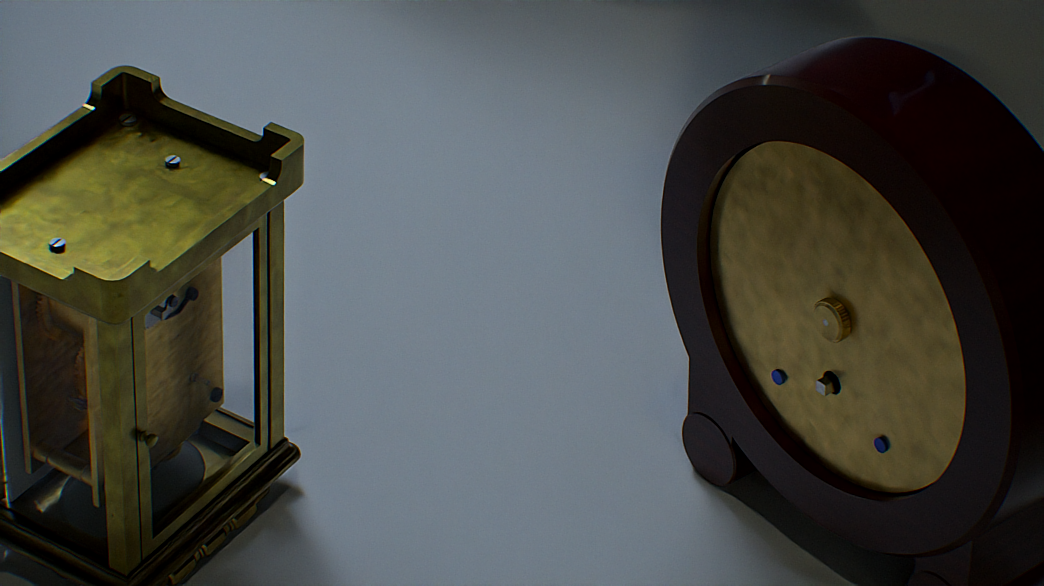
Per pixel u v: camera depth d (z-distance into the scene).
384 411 0.795
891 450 0.692
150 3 1.020
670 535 0.744
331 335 0.829
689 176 0.713
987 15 1.003
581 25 1.000
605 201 0.894
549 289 0.850
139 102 0.723
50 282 0.654
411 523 0.750
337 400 0.800
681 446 0.779
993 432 0.649
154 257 0.672
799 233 0.690
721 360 0.733
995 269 0.632
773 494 0.759
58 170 0.702
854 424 0.701
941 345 0.660
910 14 1.005
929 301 0.657
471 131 0.935
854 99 0.650
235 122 0.942
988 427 0.650
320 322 0.836
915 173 0.638
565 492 0.761
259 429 0.744
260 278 0.713
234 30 1.001
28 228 0.680
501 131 0.935
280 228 0.712
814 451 0.720
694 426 0.759
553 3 1.016
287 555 0.739
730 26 0.998
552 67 0.973
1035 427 0.647
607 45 0.987
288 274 0.859
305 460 0.776
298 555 0.739
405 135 0.933
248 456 0.743
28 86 0.966
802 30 0.995
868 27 0.996
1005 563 0.691
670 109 0.946
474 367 0.814
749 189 0.701
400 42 0.991
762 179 0.694
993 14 1.004
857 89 0.654
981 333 0.639
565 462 0.773
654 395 0.801
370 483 0.766
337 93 0.959
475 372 0.812
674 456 0.775
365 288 0.852
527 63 0.976
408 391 0.804
